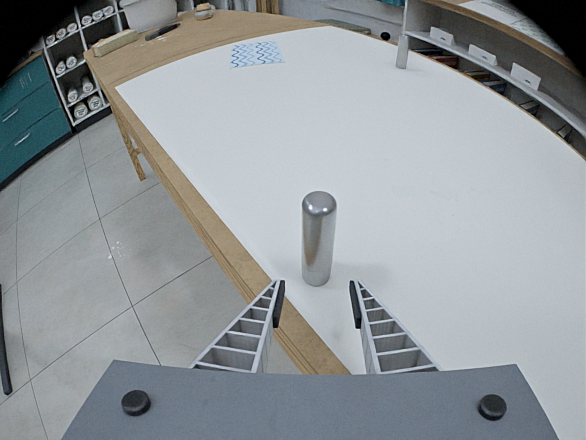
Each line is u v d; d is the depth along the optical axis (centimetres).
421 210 24.4
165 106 36.0
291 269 21.6
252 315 12.8
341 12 189.8
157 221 133.3
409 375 6.2
